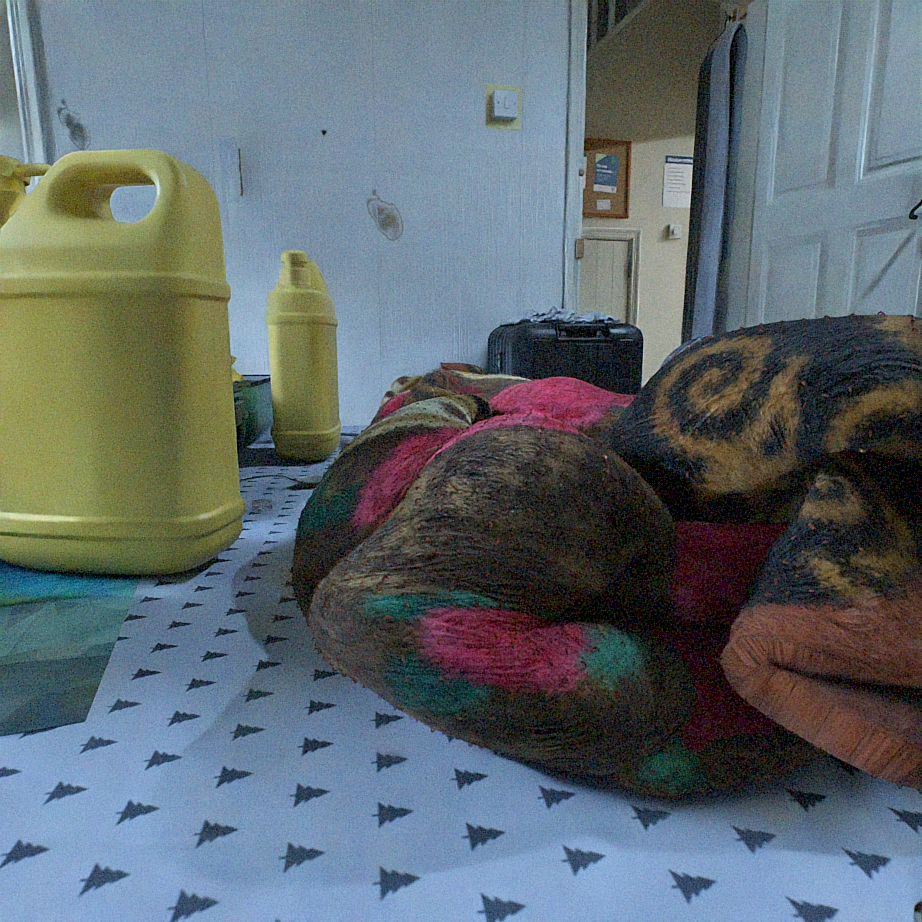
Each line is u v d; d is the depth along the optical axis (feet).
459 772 0.822
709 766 0.754
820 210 7.576
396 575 0.778
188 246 1.382
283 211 7.176
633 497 0.881
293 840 0.710
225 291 1.524
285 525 1.982
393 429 1.540
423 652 0.707
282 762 0.844
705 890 0.641
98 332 1.374
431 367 7.856
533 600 0.797
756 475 0.993
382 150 7.303
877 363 0.844
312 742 0.887
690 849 0.694
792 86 7.792
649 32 12.557
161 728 0.921
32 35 6.361
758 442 0.966
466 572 0.776
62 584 1.488
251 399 3.286
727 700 0.882
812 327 0.992
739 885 0.647
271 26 6.840
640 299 13.467
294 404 2.939
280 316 2.856
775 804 0.761
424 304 7.706
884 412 0.816
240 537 1.858
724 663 0.809
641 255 13.306
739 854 0.687
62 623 1.275
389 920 0.610
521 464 0.877
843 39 7.202
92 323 1.372
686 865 0.672
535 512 0.836
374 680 0.746
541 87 7.585
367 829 0.725
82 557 1.475
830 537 0.825
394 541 0.830
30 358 1.403
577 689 0.723
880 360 0.846
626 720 0.733
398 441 1.497
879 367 0.839
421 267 7.624
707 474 1.052
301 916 0.614
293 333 2.884
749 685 0.792
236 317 7.253
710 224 9.141
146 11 6.562
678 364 1.206
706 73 9.264
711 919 0.609
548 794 0.781
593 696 0.727
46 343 1.391
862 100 7.031
